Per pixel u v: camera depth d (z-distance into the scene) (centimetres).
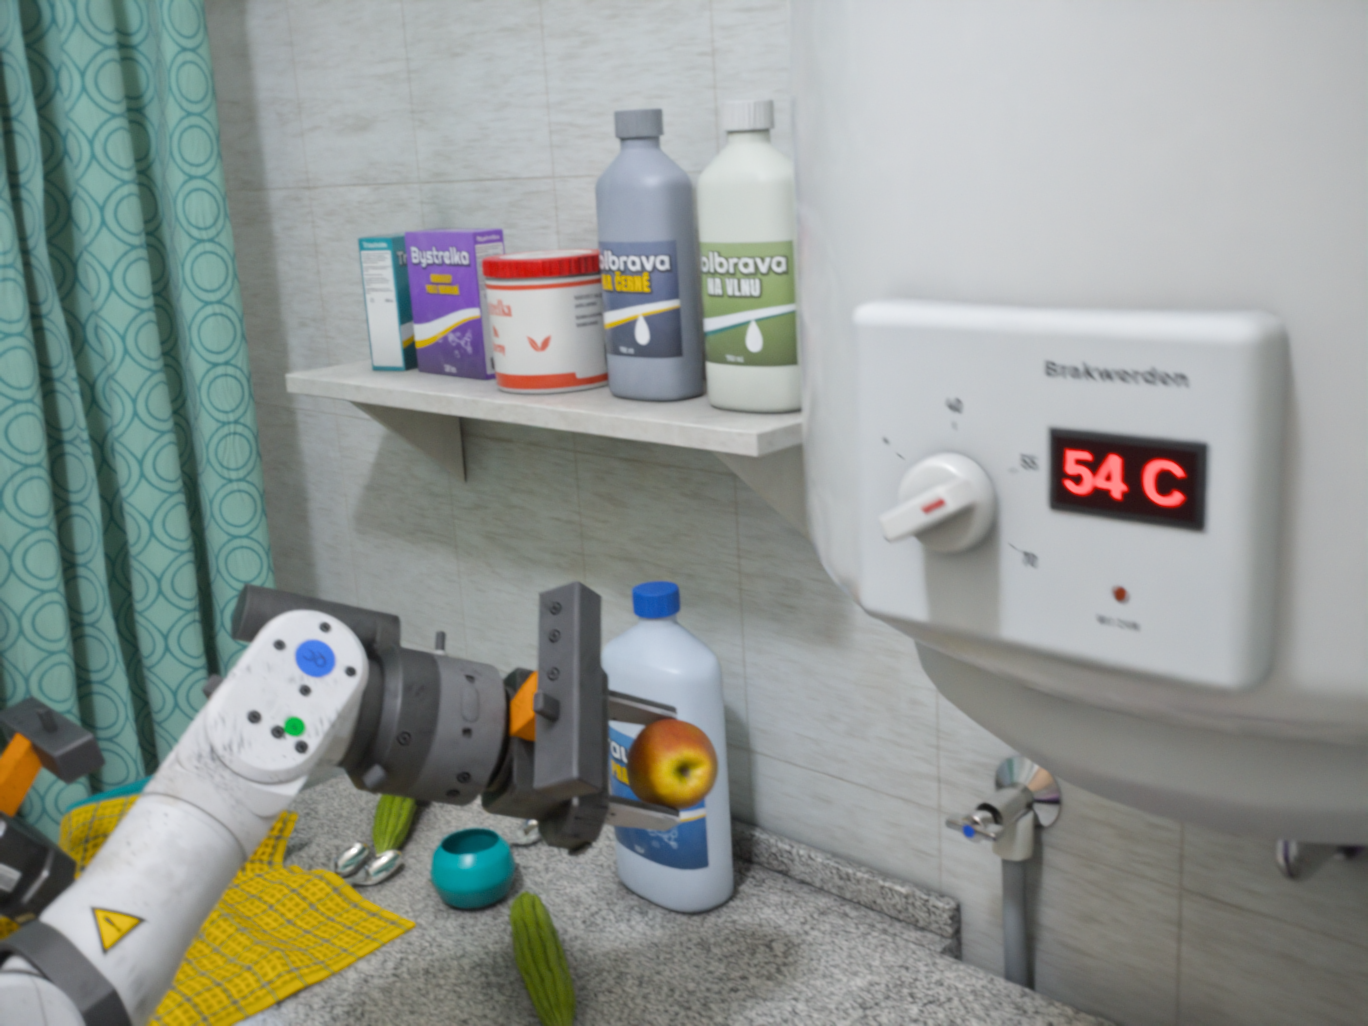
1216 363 42.8
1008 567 49.5
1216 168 43.3
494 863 122.3
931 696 112.6
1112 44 44.1
